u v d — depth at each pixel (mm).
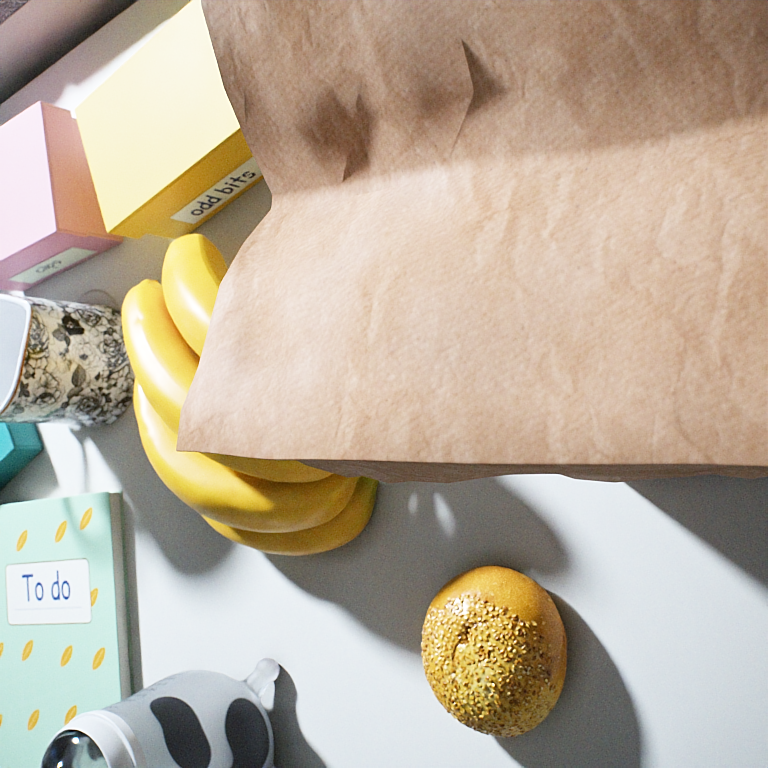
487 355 239
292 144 298
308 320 274
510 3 247
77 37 780
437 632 503
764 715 446
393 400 250
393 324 254
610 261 228
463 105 264
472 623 491
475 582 503
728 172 220
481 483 532
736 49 223
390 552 563
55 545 709
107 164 629
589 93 241
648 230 227
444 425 240
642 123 237
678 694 468
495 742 520
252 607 618
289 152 300
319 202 299
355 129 287
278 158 303
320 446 257
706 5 224
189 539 651
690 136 232
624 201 234
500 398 234
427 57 261
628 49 235
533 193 249
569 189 245
